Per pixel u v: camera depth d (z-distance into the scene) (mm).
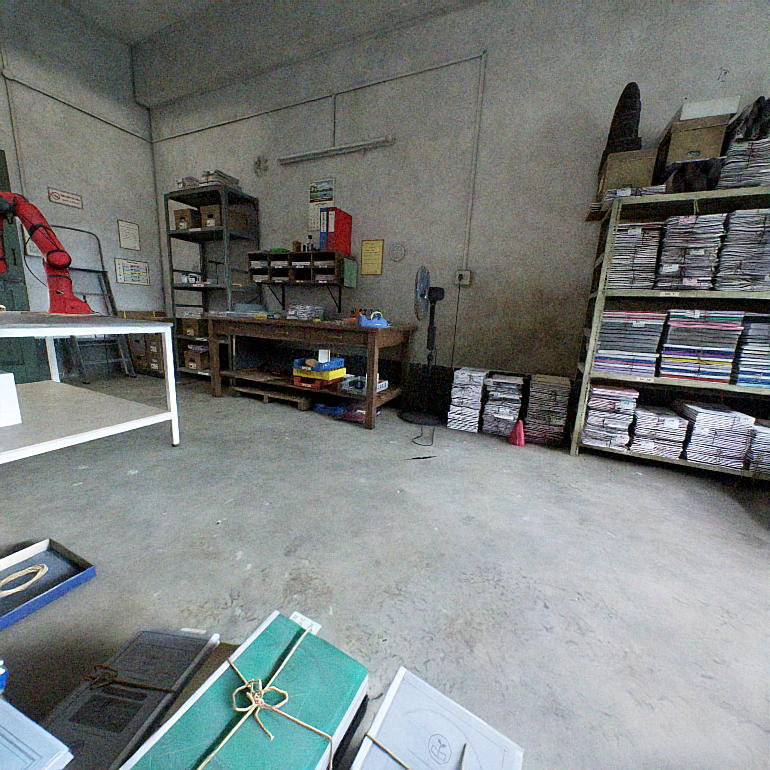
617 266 1966
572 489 1747
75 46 3351
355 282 3123
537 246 2517
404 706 566
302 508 1463
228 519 1363
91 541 1202
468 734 540
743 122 1727
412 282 2973
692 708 768
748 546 1355
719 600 1078
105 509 1389
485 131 2541
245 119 3447
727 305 2123
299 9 2850
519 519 1461
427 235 2851
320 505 1493
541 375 2587
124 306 4036
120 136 3784
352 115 2961
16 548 1151
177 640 746
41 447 1462
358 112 2933
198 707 509
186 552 1171
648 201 1823
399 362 3150
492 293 2705
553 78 2313
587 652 886
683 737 713
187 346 4033
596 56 2199
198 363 3756
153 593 1000
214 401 3015
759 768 668
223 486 1609
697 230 1779
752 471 1823
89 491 1513
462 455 2107
